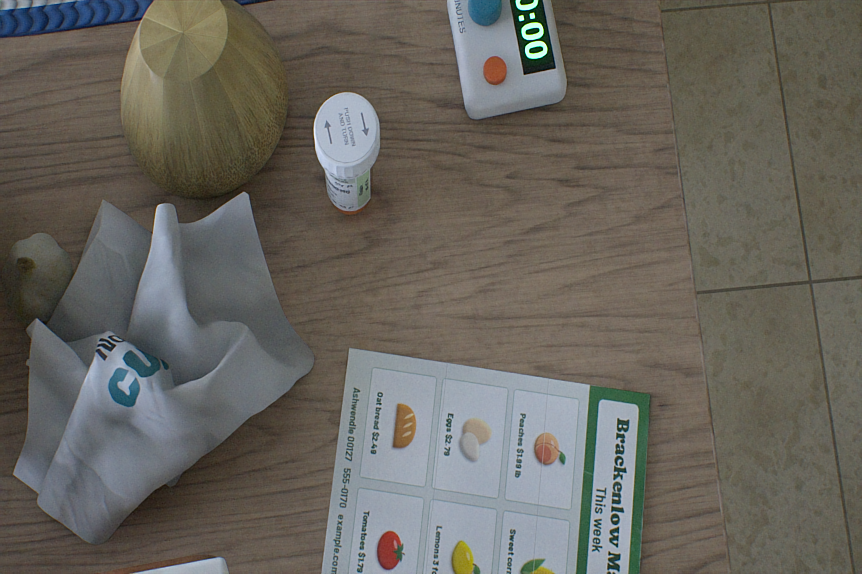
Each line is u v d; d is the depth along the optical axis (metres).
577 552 1.118
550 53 1.212
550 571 1.113
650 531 1.126
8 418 1.146
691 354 1.167
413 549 1.117
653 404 1.155
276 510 1.127
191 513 1.126
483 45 1.214
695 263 2.011
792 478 1.926
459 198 1.203
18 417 1.146
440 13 1.252
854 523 1.910
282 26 1.247
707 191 2.042
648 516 1.130
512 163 1.213
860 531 1.907
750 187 2.044
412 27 1.248
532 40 1.215
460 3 1.225
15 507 1.126
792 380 1.965
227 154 1.154
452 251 1.190
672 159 1.216
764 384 1.963
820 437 1.943
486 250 1.191
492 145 1.217
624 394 1.154
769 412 1.952
